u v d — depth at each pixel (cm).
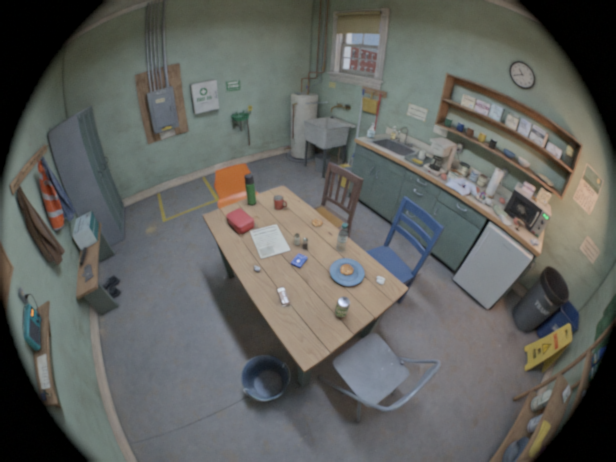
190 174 354.2
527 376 133.6
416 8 163.4
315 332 110.2
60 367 69.9
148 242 250.1
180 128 297.8
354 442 119.3
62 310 106.7
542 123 125.7
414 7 164.2
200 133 325.1
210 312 191.7
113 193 253.1
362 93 293.6
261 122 379.0
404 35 201.0
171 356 156.2
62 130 123.5
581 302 124.8
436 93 214.4
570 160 112.3
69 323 110.3
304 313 117.9
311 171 391.2
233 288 212.9
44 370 42.5
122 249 237.9
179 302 195.4
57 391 50.4
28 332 42.7
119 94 204.9
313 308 120.4
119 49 159.3
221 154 371.0
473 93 178.0
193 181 359.5
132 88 213.3
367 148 266.0
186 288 207.8
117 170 266.9
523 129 139.9
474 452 94.6
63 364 75.7
